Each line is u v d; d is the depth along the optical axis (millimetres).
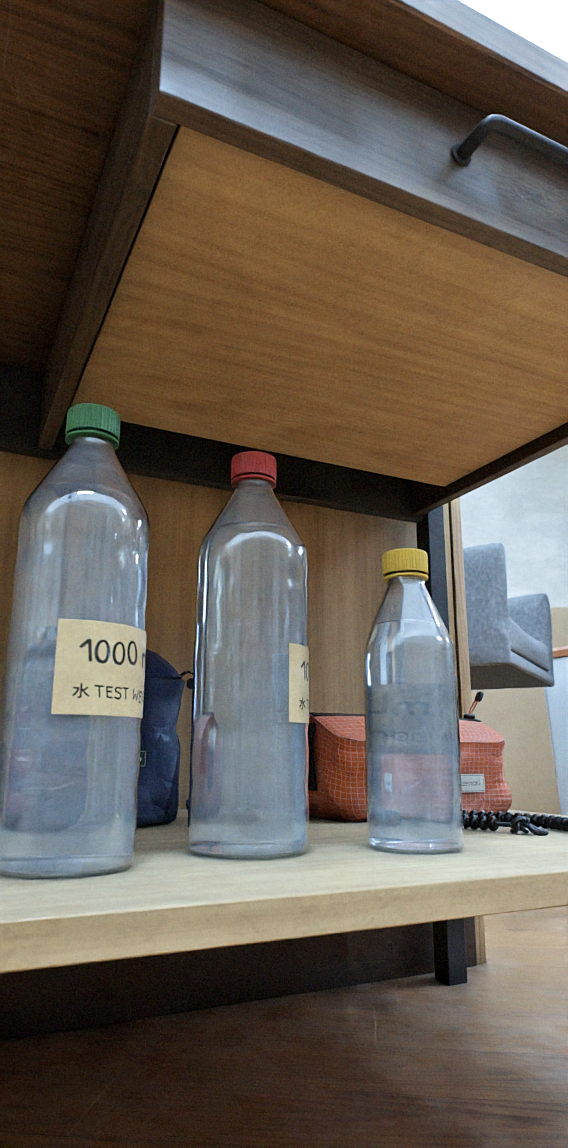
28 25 435
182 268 528
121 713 385
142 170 422
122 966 768
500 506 4862
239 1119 554
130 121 444
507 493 4877
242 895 316
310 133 413
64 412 722
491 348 630
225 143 420
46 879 353
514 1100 587
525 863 412
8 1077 624
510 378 680
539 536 4780
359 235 494
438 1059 665
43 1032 722
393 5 422
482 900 360
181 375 677
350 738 668
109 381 689
